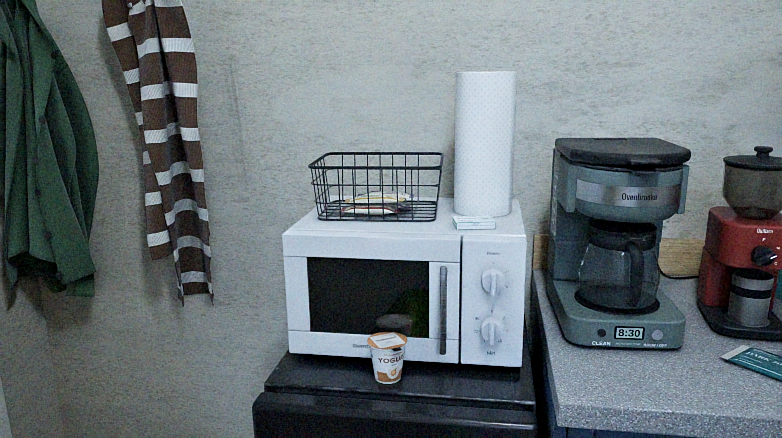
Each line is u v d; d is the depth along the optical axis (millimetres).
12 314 1616
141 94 1403
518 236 1069
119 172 1582
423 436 987
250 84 1467
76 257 1518
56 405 1792
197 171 1450
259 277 1593
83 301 1699
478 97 1139
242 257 1586
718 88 1303
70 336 1736
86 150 1552
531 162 1406
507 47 1352
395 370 1069
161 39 1375
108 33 1383
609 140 1147
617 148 1034
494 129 1151
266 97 1469
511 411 992
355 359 1167
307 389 1074
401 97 1417
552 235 1231
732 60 1286
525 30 1337
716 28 1275
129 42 1410
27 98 1425
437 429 980
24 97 1427
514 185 1426
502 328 1065
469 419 974
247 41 1442
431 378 1092
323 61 1425
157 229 1462
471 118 1154
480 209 1190
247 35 1439
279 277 1583
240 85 1472
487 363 1104
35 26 1426
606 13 1303
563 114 1368
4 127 1448
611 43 1316
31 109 1429
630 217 985
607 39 1315
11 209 1459
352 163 1475
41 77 1427
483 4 1338
